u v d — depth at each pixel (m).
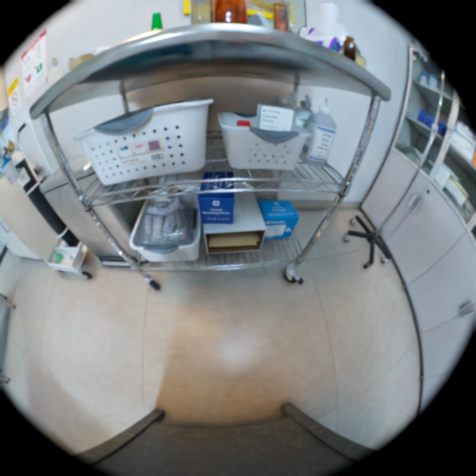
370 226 0.966
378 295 0.580
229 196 0.452
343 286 0.671
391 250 0.707
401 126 0.394
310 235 0.928
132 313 0.620
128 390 0.347
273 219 0.556
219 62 0.206
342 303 0.608
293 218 0.558
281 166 0.313
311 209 1.099
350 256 0.796
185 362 0.486
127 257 0.506
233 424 0.274
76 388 0.244
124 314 0.611
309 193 0.985
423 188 0.366
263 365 0.470
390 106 0.356
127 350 0.490
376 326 0.460
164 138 0.243
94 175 0.385
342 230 0.947
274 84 0.472
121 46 0.075
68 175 0.229
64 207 0.443
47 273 0.692
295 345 0.513
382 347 0.358
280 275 0.758
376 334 0.428
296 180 0.299
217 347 0.537
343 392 0.277
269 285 0.726
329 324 0.549
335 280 0.704
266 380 0.419
